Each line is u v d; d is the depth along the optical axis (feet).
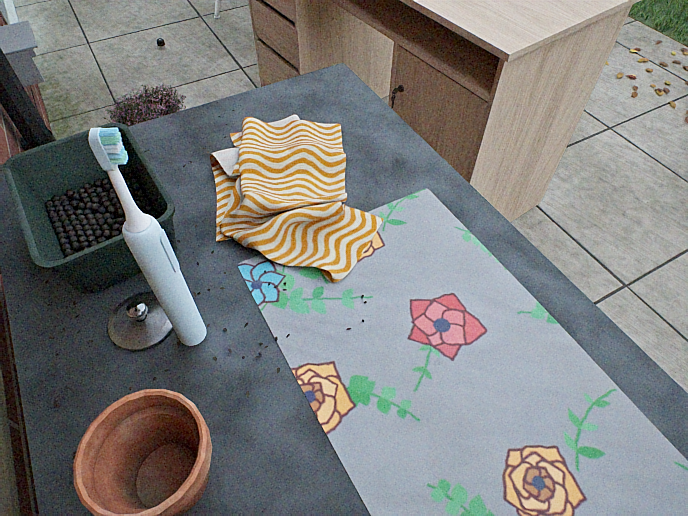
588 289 5.107
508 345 1.560
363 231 1.854
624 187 6.063
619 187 6.062
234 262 1.767
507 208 5.322
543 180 5.433
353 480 1.307
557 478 1.312
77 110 7.006
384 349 1.549
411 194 1.985
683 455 1.353
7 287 1.695
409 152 2.153
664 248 5.453
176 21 8.673
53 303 1.655
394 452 1.352
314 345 1.557
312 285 1.702
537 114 4.270
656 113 7.026
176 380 1.484
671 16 8.711
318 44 5.869
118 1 9.137
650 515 1.257
